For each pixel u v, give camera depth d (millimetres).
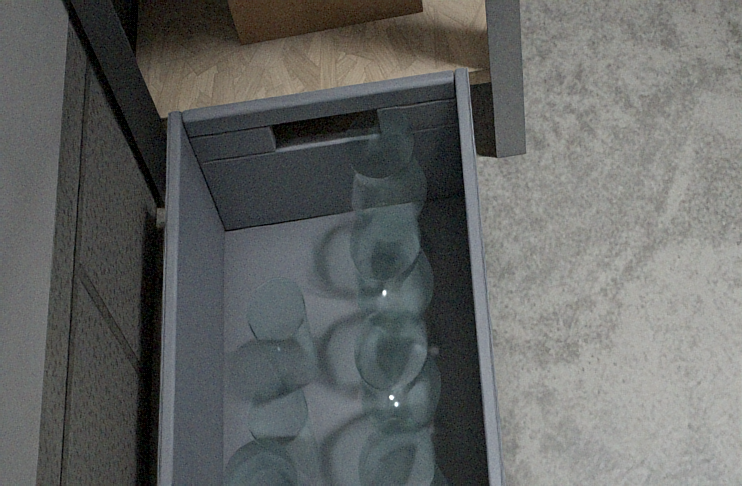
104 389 1032
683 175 1242
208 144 1113
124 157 1152
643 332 1174
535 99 1286
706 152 1251
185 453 995
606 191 1238
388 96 1093
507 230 1225
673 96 1280
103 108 1101
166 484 947
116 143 1131
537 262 1209
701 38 1308
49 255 930
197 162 1132
